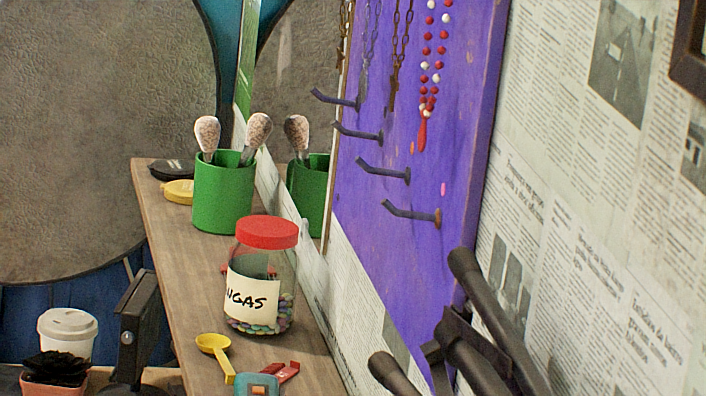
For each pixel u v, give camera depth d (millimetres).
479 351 1135
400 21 1568
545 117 1209
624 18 1070
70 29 2477
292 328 1917
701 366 940
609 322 1077
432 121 1450
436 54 1445
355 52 1743
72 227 2585
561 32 1186
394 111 1578
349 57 1837
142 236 2614
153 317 2435
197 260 2080
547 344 1190
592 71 1123
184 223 2198
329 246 1895
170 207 2249
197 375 1771
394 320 1549
